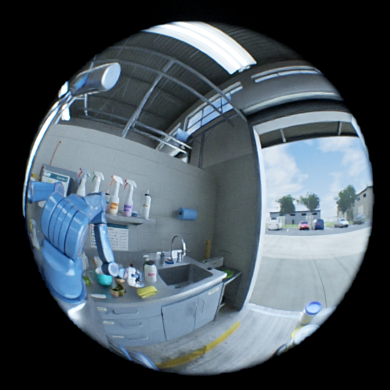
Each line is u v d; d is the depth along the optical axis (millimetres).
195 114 3546
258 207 1271
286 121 1132
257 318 727
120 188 935
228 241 1573
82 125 2749
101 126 3738
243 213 1488
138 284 415
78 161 587
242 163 1630
